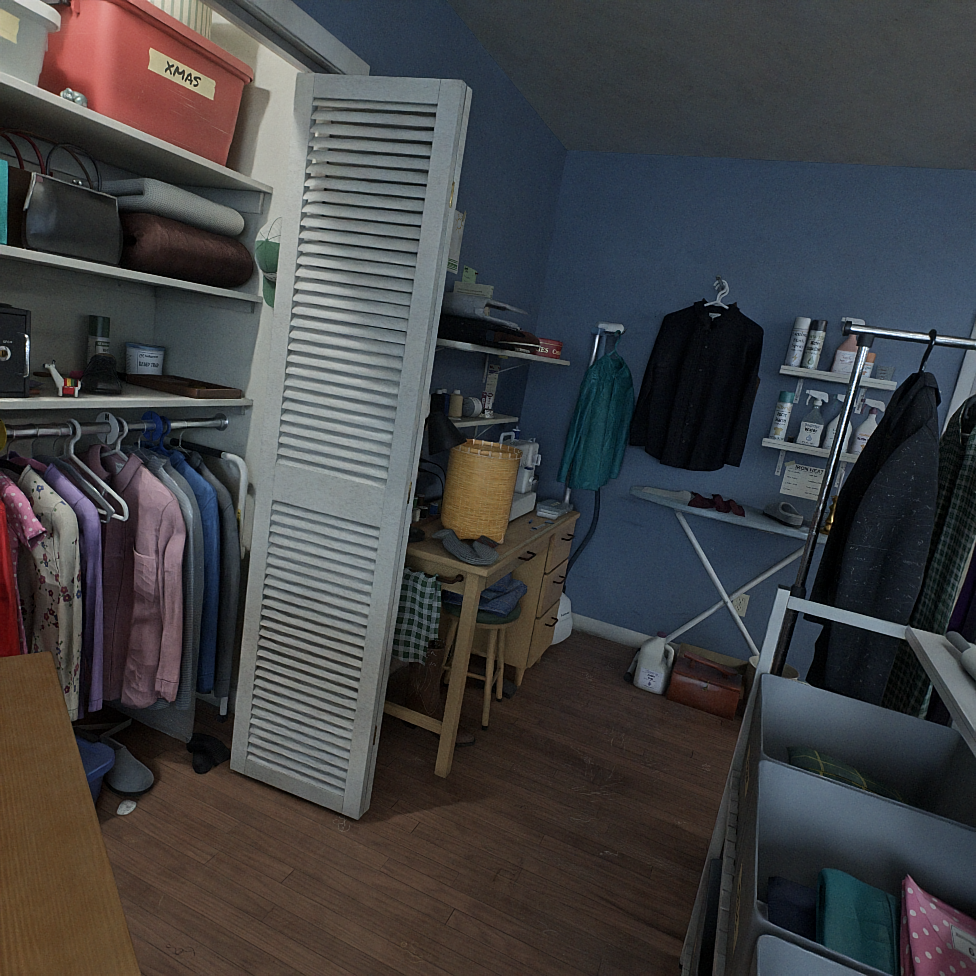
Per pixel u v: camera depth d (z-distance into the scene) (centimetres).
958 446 159.3
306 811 197.6
